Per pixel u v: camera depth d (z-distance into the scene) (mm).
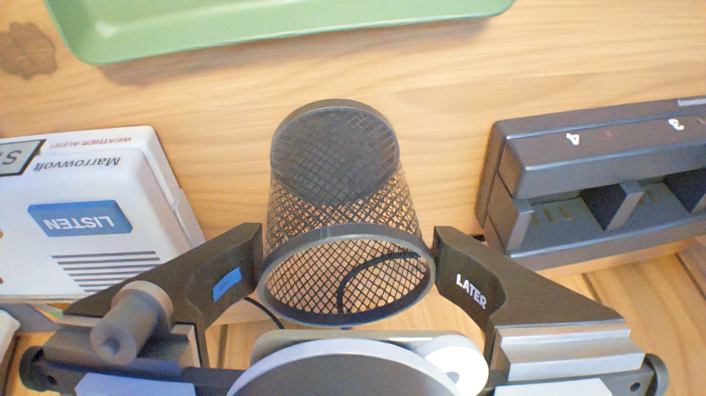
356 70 194
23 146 181
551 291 115
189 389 82
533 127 218
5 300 226
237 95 196
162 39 153
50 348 83
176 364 84
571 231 242
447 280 154
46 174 168
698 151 202
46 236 192
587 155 197
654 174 212
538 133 216
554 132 216
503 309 106
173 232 218
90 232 187
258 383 63
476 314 139
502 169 224
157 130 205
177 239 223
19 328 356
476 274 138
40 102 181
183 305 103
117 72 177
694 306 363
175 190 225
